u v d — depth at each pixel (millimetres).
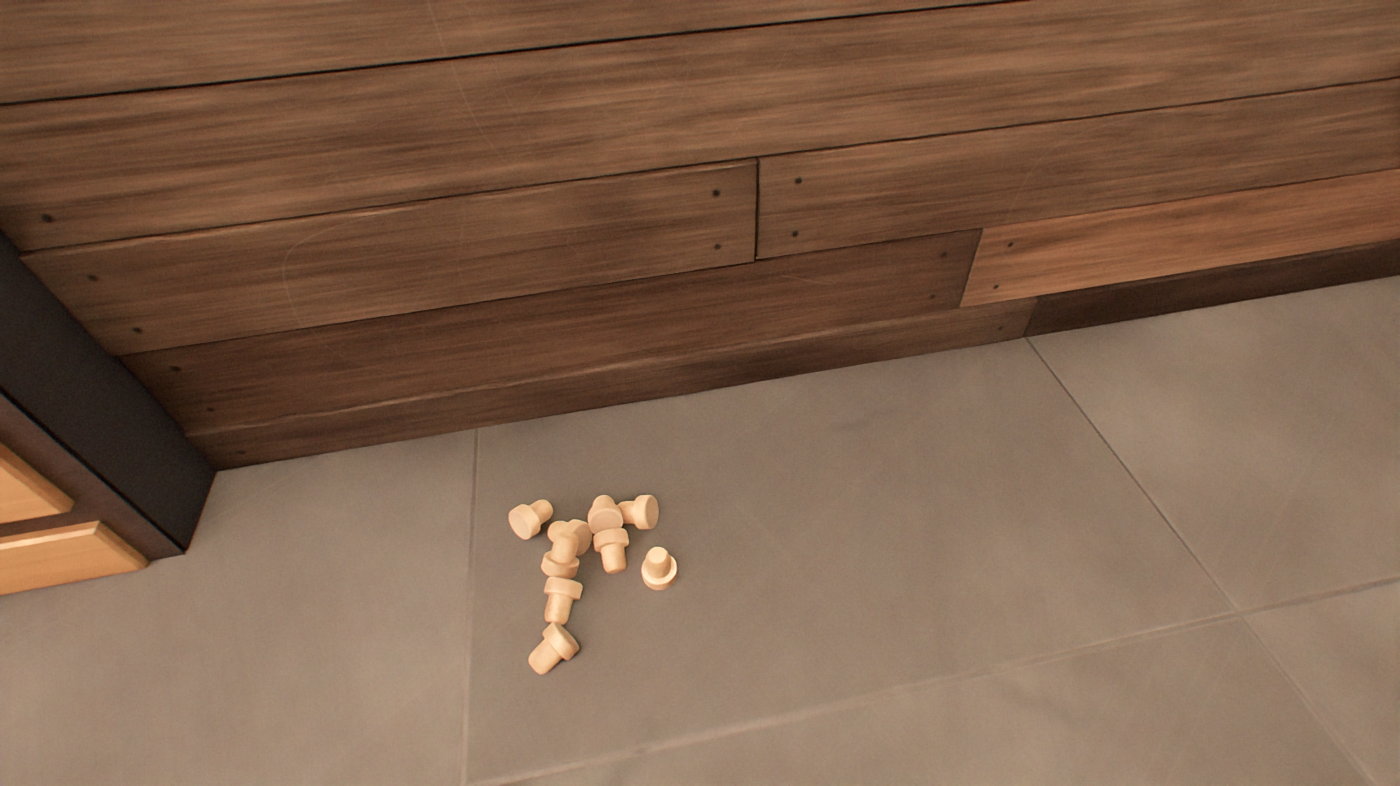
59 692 523
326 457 676
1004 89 542
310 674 527
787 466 651
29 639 554
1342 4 548
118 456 544
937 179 590
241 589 578
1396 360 724
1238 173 653
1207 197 671
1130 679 505
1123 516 601
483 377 651
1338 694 494
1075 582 560
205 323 546
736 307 651
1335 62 586
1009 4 495
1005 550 582
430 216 519
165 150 453
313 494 645
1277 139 633
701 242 585
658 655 529
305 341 583
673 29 460
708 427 688
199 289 524
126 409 560
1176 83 569
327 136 467
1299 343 746
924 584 563
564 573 552
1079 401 696
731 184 551
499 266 563
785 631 540
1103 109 574
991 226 645
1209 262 739
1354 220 736
